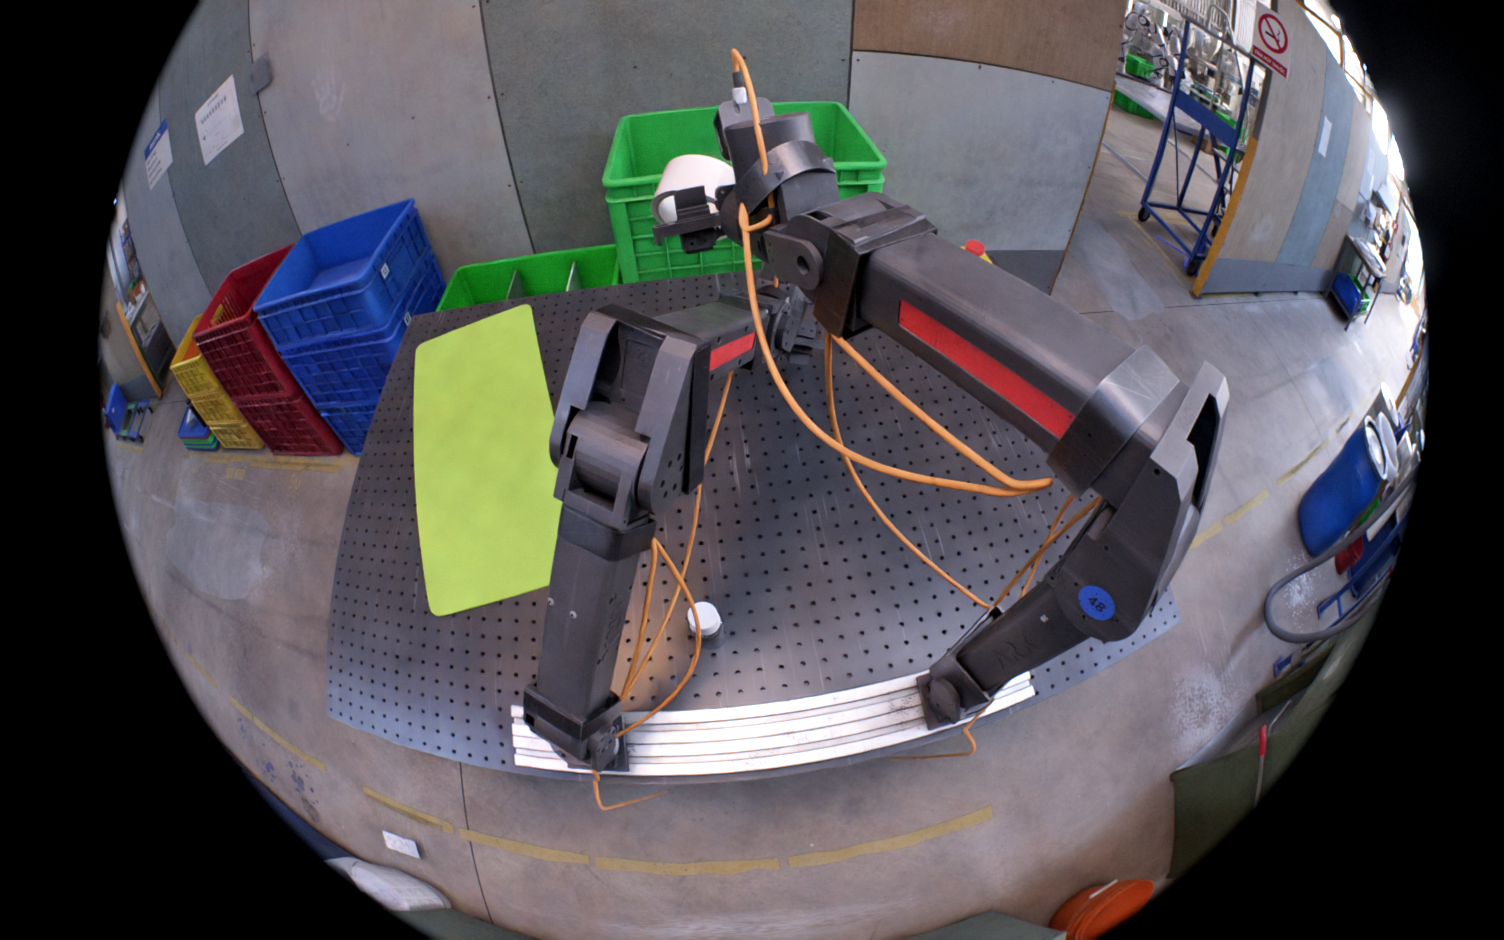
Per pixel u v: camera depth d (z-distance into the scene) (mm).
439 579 573
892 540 644
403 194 1359
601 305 962
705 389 350
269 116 943
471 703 460
